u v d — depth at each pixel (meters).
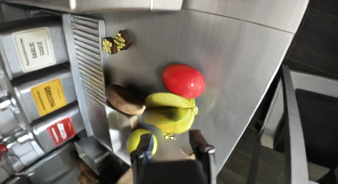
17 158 0.585
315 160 0.794
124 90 0.333
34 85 0.377
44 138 0.453
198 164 0.054
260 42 0.181
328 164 0.754
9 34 0.284
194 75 0.208
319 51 0.783
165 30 0.249
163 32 0.252
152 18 0.253
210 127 0.276
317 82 0.738
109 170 0.664
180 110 0.230
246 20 0.180
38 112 0.409
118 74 0.366
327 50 0.756
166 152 0.385
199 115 0.280
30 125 0.422
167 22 0.241
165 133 0.328
